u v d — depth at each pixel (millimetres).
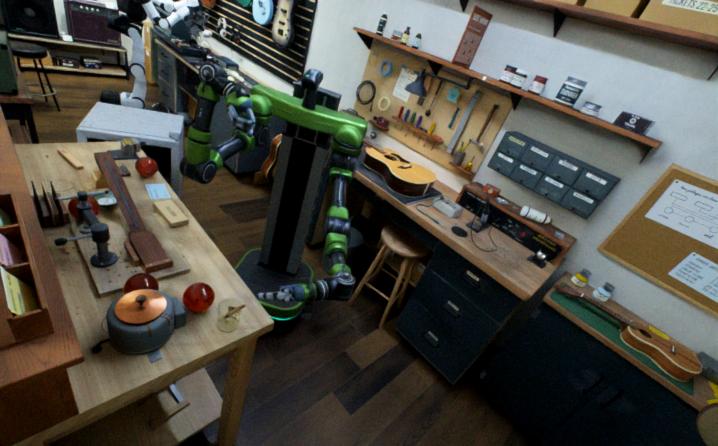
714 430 1113
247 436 1565
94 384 779
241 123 1116
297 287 963
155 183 1496
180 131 2054
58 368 622
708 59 1432
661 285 1683
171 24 3225
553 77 1835
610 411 1594
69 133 3274
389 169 2067
